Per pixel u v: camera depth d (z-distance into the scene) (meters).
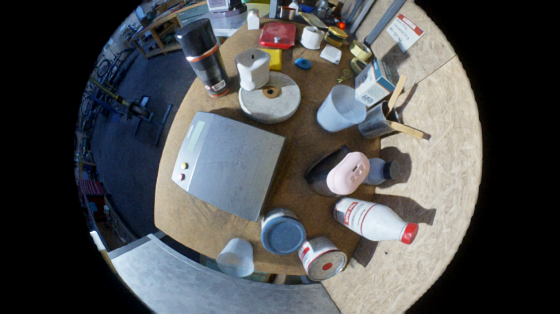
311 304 0.176
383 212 0.140
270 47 0.329
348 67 0.352
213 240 0.233
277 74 0.284
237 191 0.219
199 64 0.163
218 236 0.236
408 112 0.208
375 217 0.143
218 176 0.219
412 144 0.192
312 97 0.310
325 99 0.314
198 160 0.219
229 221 0.246
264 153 0.234
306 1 0.753
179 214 0.232
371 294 0.098
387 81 0.204
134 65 1.163
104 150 0.814
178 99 1.171
